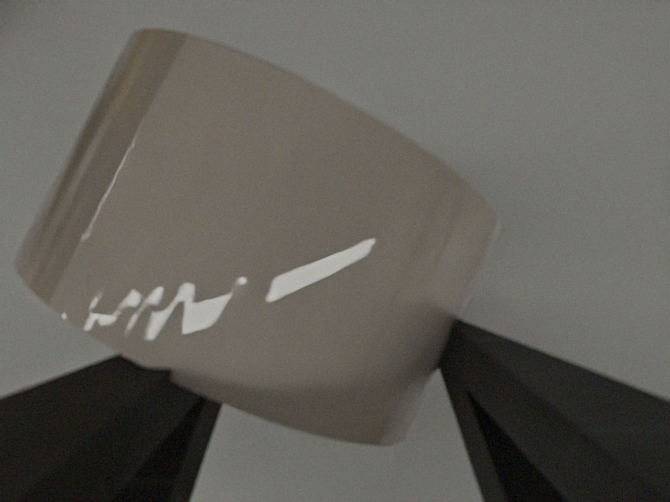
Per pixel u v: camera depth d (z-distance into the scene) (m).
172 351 0.071
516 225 0.163
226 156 0.072
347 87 0.168
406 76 0.168
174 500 0.075
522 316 0.161
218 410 0.094
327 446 0.161
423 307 0.084
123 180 0.076
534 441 0.064
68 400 0.059
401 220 0.077
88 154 0.083
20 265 0.085
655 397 0.061
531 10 0.167
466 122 0.166
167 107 0.076
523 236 0.162
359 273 0.076
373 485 0.159
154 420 0.066
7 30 0.175
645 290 0.159
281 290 0.072
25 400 0.059
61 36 0.174
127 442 0.059
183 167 0.073
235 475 0.162
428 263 0.082
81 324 0.073
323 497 0.160
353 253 0.075
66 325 0.167
